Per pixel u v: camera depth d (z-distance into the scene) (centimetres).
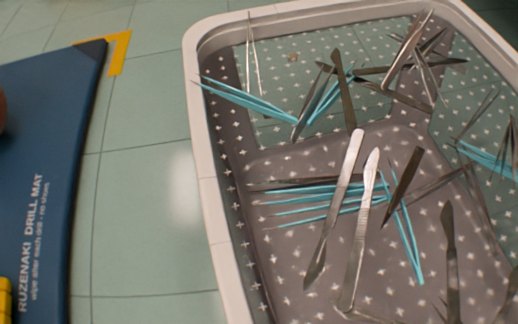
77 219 52.5
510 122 36.3
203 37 44.5
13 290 37.4
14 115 66.1
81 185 57.8
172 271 47.7
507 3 106.7
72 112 67.3
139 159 63.0
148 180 59.7
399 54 41.9
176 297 44.7
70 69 78.0
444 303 22.6
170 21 97.2
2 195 50.4
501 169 30.1
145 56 85.8
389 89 41.4
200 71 43.2
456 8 50.1
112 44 90.2
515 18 99.9
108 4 107.3
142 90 76.7
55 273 41.6
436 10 53.2
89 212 53.8
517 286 23.8
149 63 83.7
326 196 30.9
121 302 42.8
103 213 54.0
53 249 44.6
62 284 41.3
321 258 26.7
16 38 96.4
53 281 40.5
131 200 56.4
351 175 31.1
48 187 53.3
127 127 68.7
